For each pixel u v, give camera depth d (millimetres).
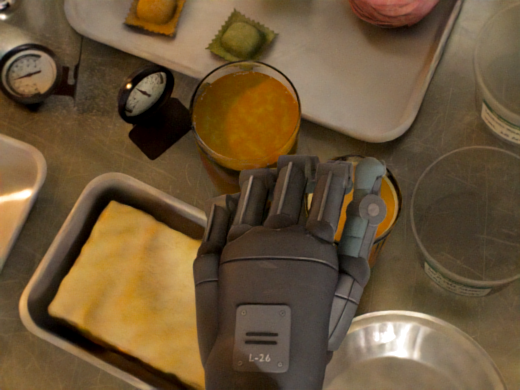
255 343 721
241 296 733
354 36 1122
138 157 1085
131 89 1030
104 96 1107
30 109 1104
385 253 1048
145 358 980
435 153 1080
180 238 1010
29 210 1019
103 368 968
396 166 1076
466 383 993
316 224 744
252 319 726
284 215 751
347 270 753
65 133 1095
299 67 1112
